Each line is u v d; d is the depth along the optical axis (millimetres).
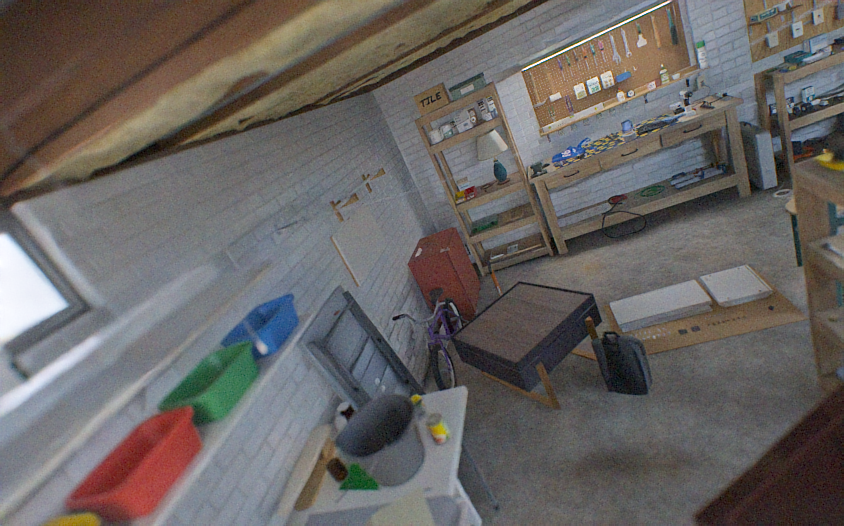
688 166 4455
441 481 1691
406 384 2935
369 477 1871
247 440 1837
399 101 4664
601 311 3439
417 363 3605
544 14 4081
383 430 1940
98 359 825
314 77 1967
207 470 1630
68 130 1205
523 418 2813
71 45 673
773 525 955
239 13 990
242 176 2319
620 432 2418
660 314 3034
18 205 1349
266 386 2027
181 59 1061
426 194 5081
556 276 4220
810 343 2394
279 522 1856
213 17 1004
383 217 3889
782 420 2095
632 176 4590
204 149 2124
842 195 1486
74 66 692
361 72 2707
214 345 1835
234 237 2128
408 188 4768
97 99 1148
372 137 4245
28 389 733
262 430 1924
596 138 4489
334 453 2108
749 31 3851
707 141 4318
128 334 891
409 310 3788
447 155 4834
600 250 4295
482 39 4263
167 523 1445
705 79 4042
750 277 2965
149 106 1148
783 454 1072
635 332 3056
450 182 4853
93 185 1565
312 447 2049
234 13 986
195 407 1462
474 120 4401
